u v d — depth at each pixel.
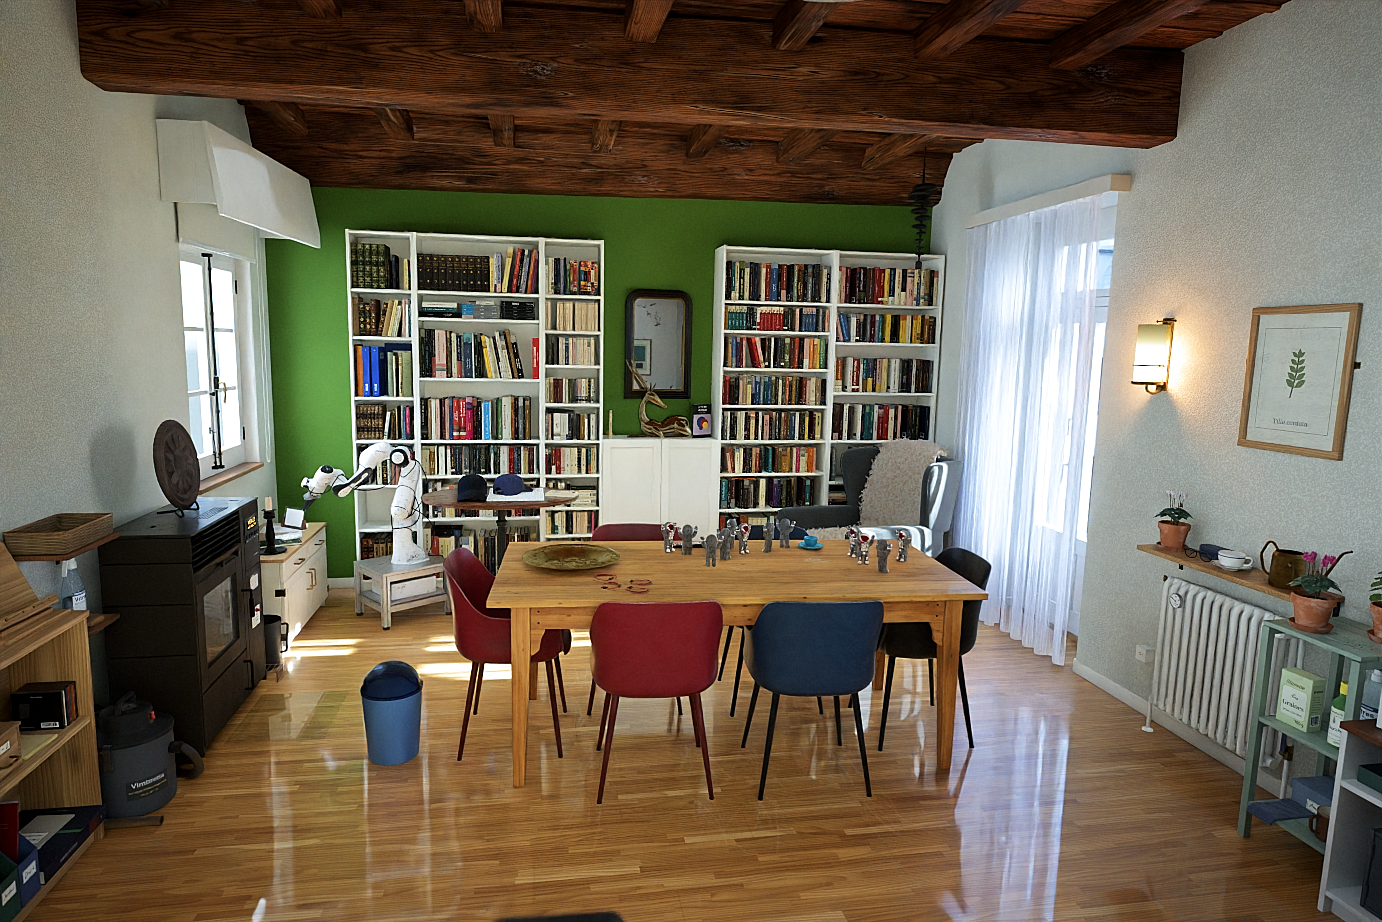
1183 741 3.675
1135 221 3.991
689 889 2.606
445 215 5.455
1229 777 3.369
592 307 5.453
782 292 5.672
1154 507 3.875
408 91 3.314
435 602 5.395
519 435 5.492
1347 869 2.553
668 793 3.160
